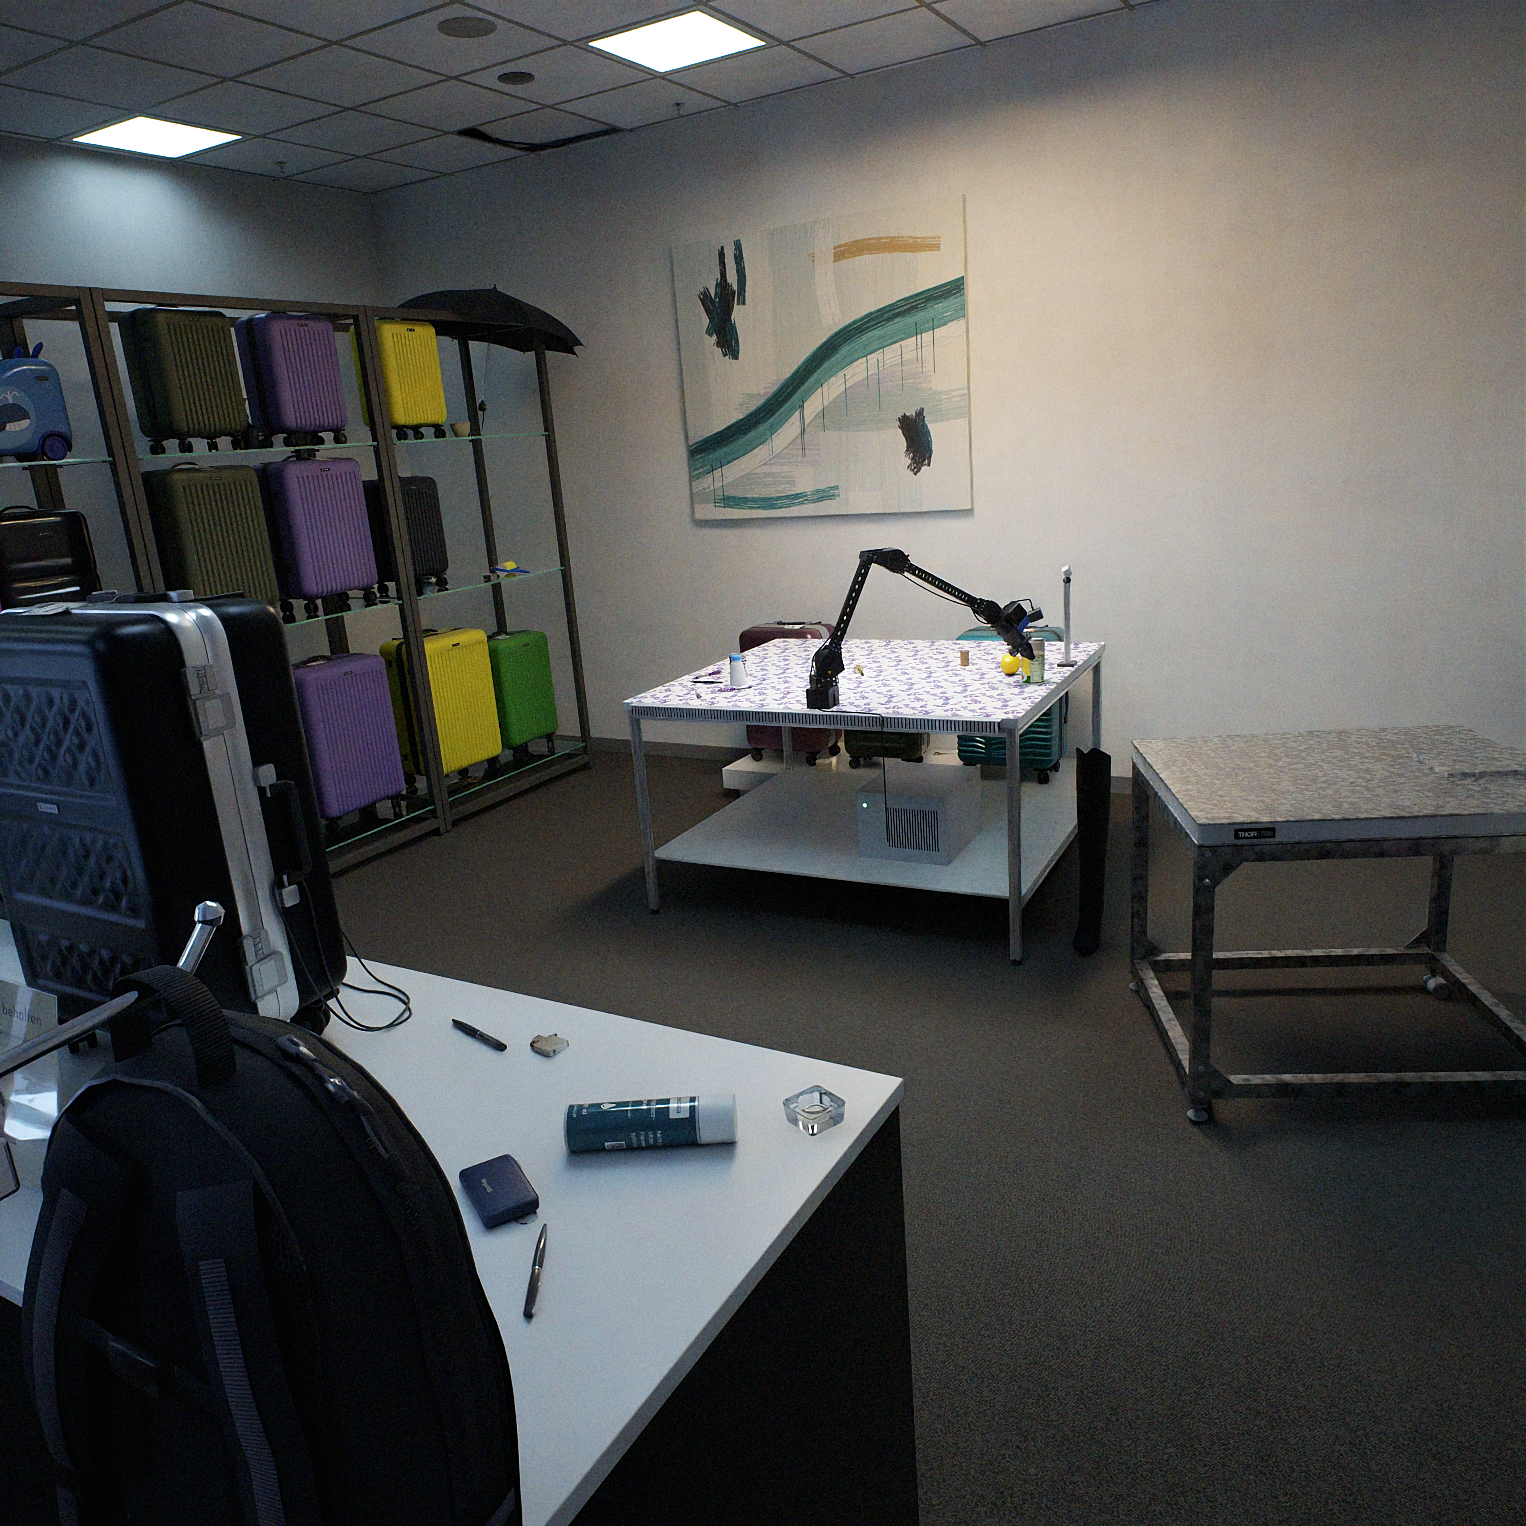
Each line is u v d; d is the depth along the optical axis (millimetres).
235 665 1541
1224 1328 2259
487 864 5157
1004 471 5312
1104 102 4708
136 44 4110
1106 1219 2589
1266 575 4885
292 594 4998
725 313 5740
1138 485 5041
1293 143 4430
